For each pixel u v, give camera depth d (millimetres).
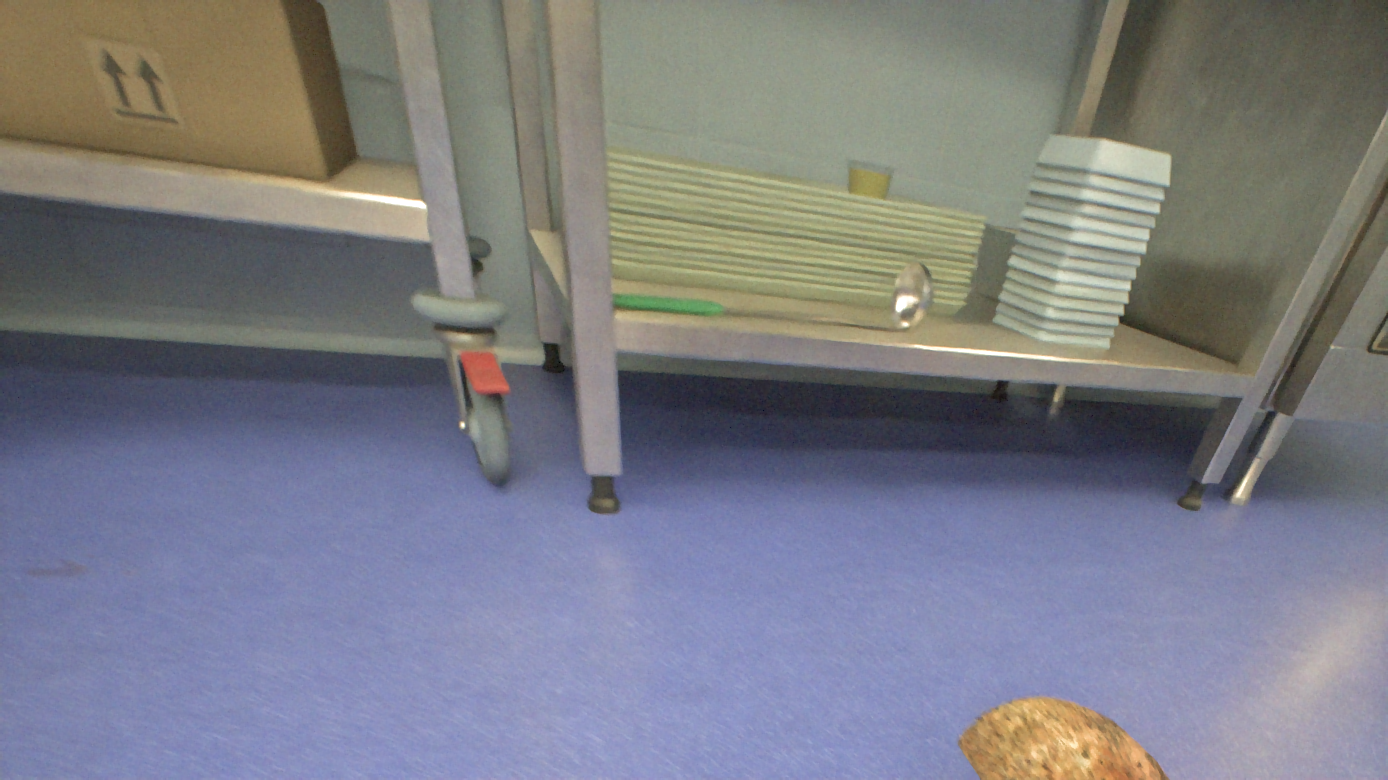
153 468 744
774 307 869
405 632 589
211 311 1077
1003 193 1352
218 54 613
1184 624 818
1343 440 1763
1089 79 1206
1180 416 1700
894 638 698
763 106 1144
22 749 439
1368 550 1125
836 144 1211
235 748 465
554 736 518
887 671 650
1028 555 908
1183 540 1035
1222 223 1108
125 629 540
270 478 766
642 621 655
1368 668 800
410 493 787
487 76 1015
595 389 727
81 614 546
